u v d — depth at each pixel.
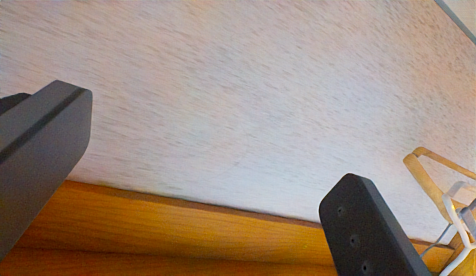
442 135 0.452
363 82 0.342
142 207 0.272
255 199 0.350
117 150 0.259
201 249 0.324
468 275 0.579
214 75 0.266
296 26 0.279
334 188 0.085
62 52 0.213
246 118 0.299
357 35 0.311
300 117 0.326
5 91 0.209
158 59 0.241
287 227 0.367
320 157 0.365
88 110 0.062
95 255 0.268
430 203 0.525
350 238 0.072
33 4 0.196
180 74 0.254
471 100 0.444
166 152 0.279
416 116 0.407
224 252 0.340
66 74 0.220
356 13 0.299
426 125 0.425
